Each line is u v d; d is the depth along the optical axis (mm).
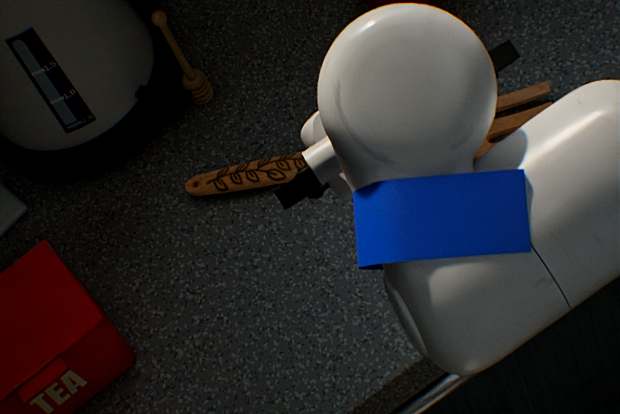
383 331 1024
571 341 1119
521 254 557
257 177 1108
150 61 1168
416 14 564
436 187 561
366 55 562
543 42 1116
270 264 1080
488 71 566
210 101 1179
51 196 1174
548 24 1124
